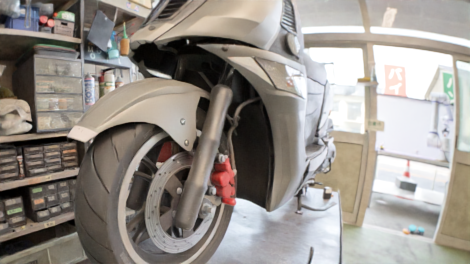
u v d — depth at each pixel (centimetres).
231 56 38.5
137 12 124.8
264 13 34.5
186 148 45.5
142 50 62.4
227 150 55.9
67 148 122.9
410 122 207.6
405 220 168.6
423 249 110.5
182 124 43.7
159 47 53.8
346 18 180.7
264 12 34.4
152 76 66.8
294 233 81.5
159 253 55.8
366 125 151.5
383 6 130.8
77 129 37.9
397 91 221.7
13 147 100.6
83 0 101.5
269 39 38.0
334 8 182.7
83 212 40.3
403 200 232.6
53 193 120.7
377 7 138.4
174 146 202.6
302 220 92.8
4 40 87.8
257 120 55.4
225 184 50.6
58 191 122.6
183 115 43.8
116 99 38.1
